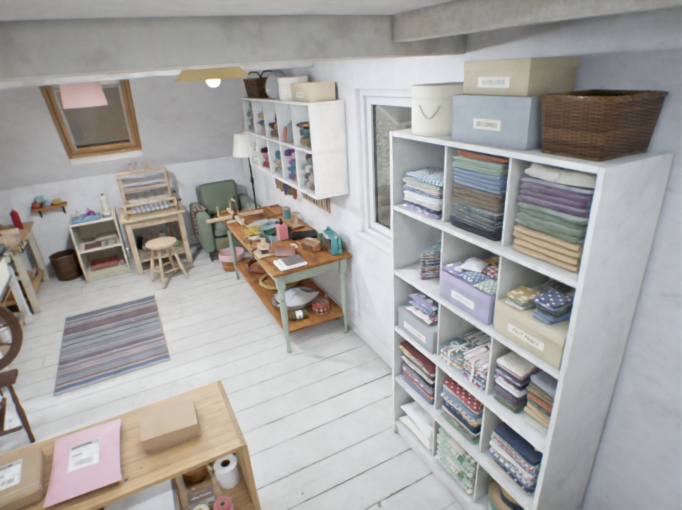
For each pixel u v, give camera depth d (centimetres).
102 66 125.9
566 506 175.2
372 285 317.9
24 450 158.3
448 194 172.3
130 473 146.9
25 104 388.1
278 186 444.2
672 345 135.9
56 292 467.3
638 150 120.0
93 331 387.6
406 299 226.7
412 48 171.8
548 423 154.0
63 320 409.8
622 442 160.5
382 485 228.3
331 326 374.5
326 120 286.7
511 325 153.0
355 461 243.6
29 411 295.0
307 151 297.7
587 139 114.0
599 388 150.2
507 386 166.8
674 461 143.7
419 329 210.0
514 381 162.5
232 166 570.0
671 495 147.3
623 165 110.7
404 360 233.2
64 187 487.2
